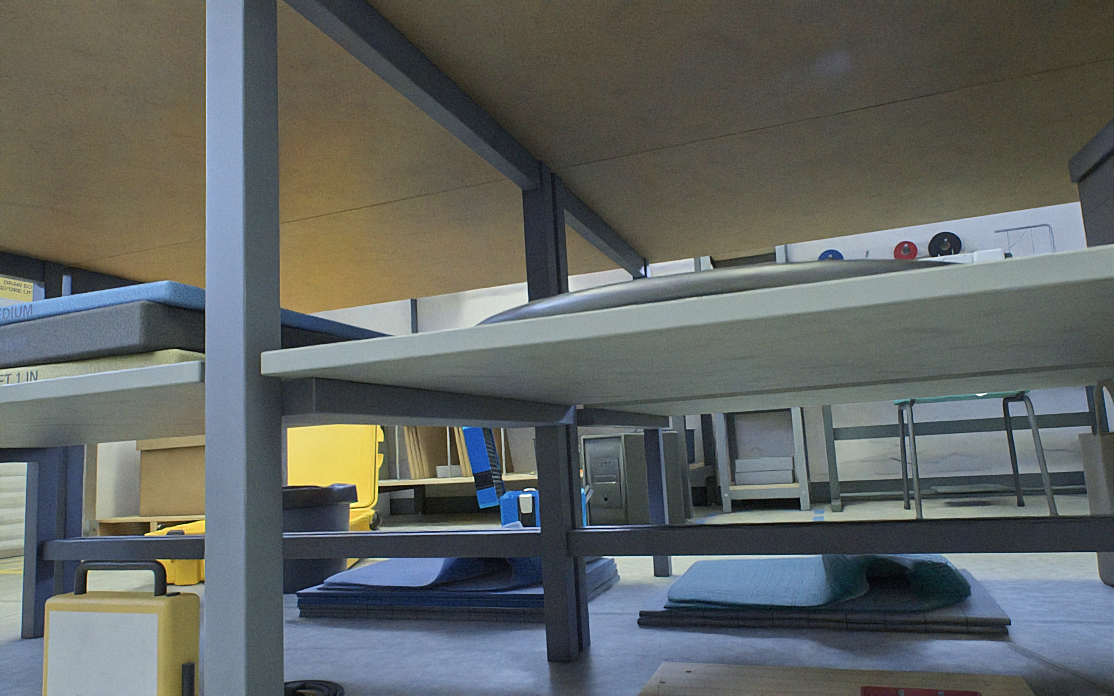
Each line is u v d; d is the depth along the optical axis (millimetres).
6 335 718
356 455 2779
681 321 444
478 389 777
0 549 3156
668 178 1340
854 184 1432
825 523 1070
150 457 3619
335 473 2743
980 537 956
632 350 535
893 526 993
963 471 3335
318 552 1310
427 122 1061
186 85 922
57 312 701
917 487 2559
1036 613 1237
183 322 687
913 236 3510
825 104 1078
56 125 1007
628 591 1640
